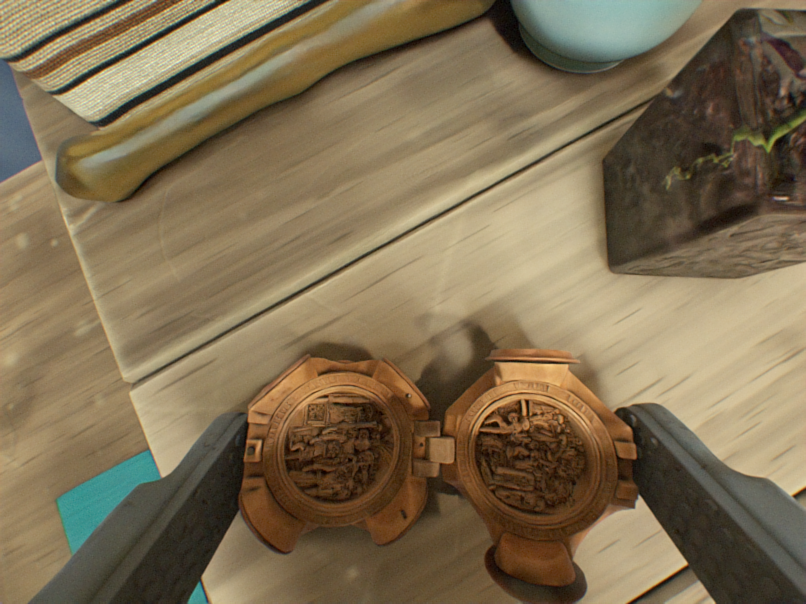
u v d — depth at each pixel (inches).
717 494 2.39
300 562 4.28
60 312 8.77
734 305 4.56
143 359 4.82
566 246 4.80
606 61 4.69
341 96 5.39
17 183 9.50
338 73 5.47
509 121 5.18
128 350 4.85
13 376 8.54
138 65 4.62
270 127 5.36
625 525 4.17
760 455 4.23
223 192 5.20
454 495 4.33
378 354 4.67
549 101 5.20
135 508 2.55
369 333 4.73
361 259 5.00
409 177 5.10
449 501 4.32
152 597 2.24
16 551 7.80
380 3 4.52
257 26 5.02
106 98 4.75
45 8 3.63
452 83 5.34
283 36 4.51
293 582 4.24
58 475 8.06
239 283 4.94
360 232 4.99
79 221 5.24
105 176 4.57
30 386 8.47
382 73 5.43
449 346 4.65
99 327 8.65
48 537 7.83
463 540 4.23
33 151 11.80
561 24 4.31
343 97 5.39
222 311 4.88
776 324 4.49
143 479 7.89
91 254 5.14
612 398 4.43
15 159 11.71
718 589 2.34
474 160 5.09
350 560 4.25
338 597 4.19
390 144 5.21
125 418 8.22
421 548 4.24
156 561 2.32
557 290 4.71
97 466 8.06
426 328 4.70
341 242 4.97
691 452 2.76
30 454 8.18
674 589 4.05
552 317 4.65
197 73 5.14
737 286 4.60
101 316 4.96
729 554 2.24
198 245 5.08
